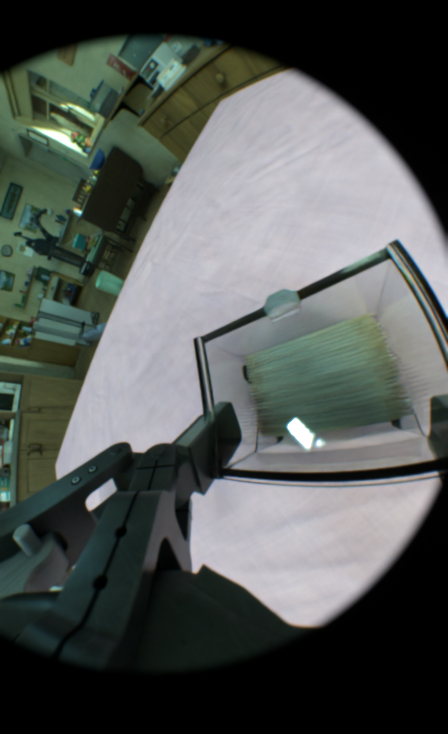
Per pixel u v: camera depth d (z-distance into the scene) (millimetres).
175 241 284
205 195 243
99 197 1725
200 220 243
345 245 102
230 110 219
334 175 103
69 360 3316
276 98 143
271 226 155
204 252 227
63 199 3402
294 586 79
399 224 68
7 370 2667
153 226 360
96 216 1825
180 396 217
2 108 1048
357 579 52
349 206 97
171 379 235
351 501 76
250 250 172
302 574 79
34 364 2905
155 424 244
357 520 69
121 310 402
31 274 3805
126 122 1108
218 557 132
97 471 55
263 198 164
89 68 603
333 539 75
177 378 227
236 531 129
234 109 211
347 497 79
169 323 259
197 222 248
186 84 418
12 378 1834
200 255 232
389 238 76
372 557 52
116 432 324
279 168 148
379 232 81
